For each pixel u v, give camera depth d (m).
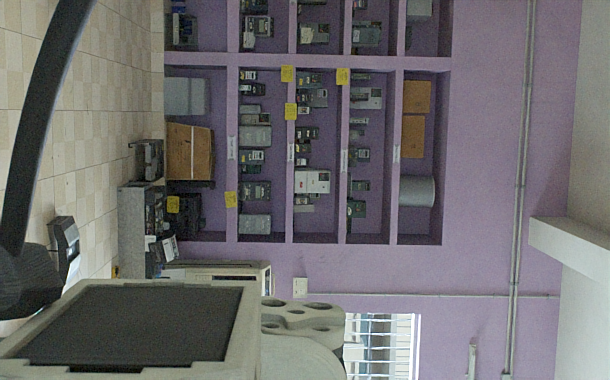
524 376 5.377
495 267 5.251
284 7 5.444
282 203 5.664
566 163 5.146
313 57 5.012
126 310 0.089
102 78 3.717
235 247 5.201
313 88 5.132
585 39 4.919
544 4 4.981
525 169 5.122
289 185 5.141
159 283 0.104
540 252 5.239
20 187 0.077
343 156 5.115
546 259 5.248
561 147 5.129
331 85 5.534
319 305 0.138
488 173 5.148
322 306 0.138
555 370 5.360
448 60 5.028
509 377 5.321
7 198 0.078
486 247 5.228
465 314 5.300
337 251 5.216
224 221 5.678
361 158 5.405
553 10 4.987
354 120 5.137
